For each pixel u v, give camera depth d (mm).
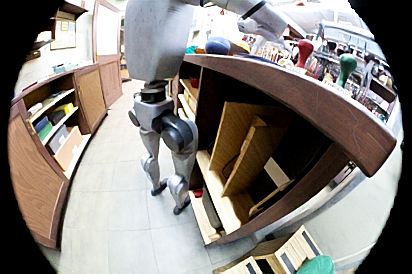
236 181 359
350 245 146
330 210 299
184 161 455
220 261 533
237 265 380
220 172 510
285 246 304
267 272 449
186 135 374
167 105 366
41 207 234
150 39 195
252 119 395
